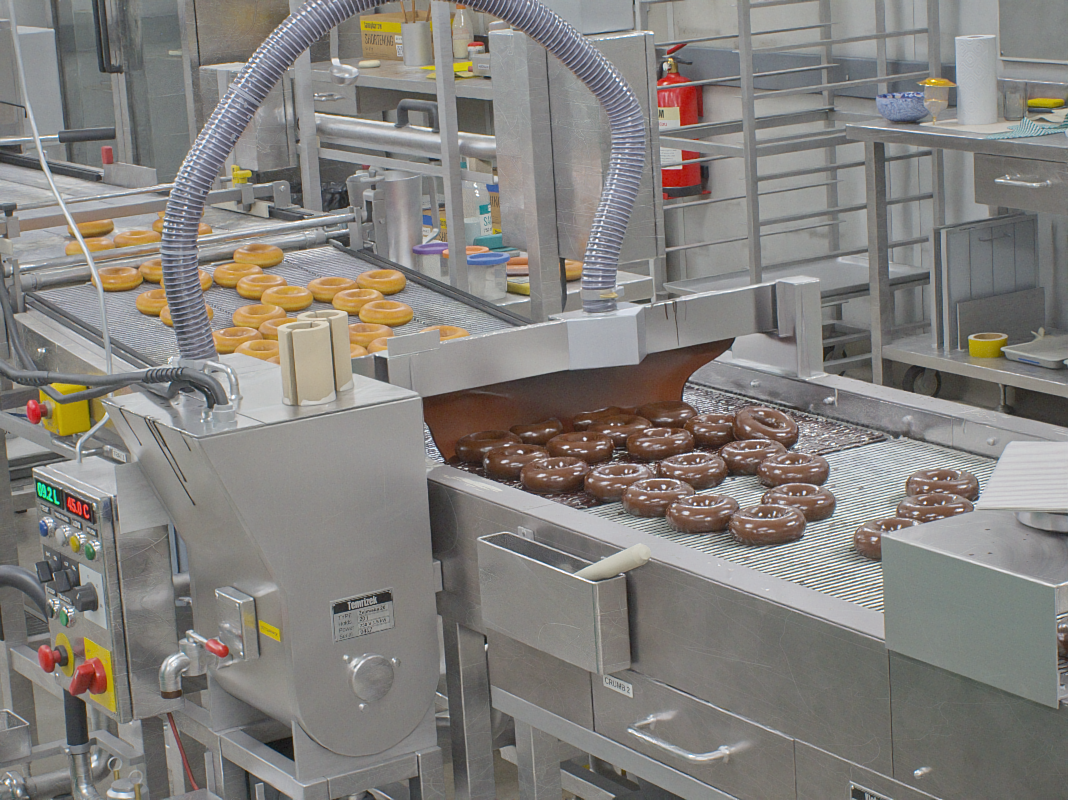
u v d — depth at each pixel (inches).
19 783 152.02
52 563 141.20
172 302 136.48
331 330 130.02
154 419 126.97
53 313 176.42
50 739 209.80
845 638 104.51
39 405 168.64
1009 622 95.57
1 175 239.40
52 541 141.21
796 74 322.04
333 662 128.76
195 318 136.66
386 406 128.17
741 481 134.69
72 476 139.50
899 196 310.90
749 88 282.58
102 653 137.49
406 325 174.28
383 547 129.29
